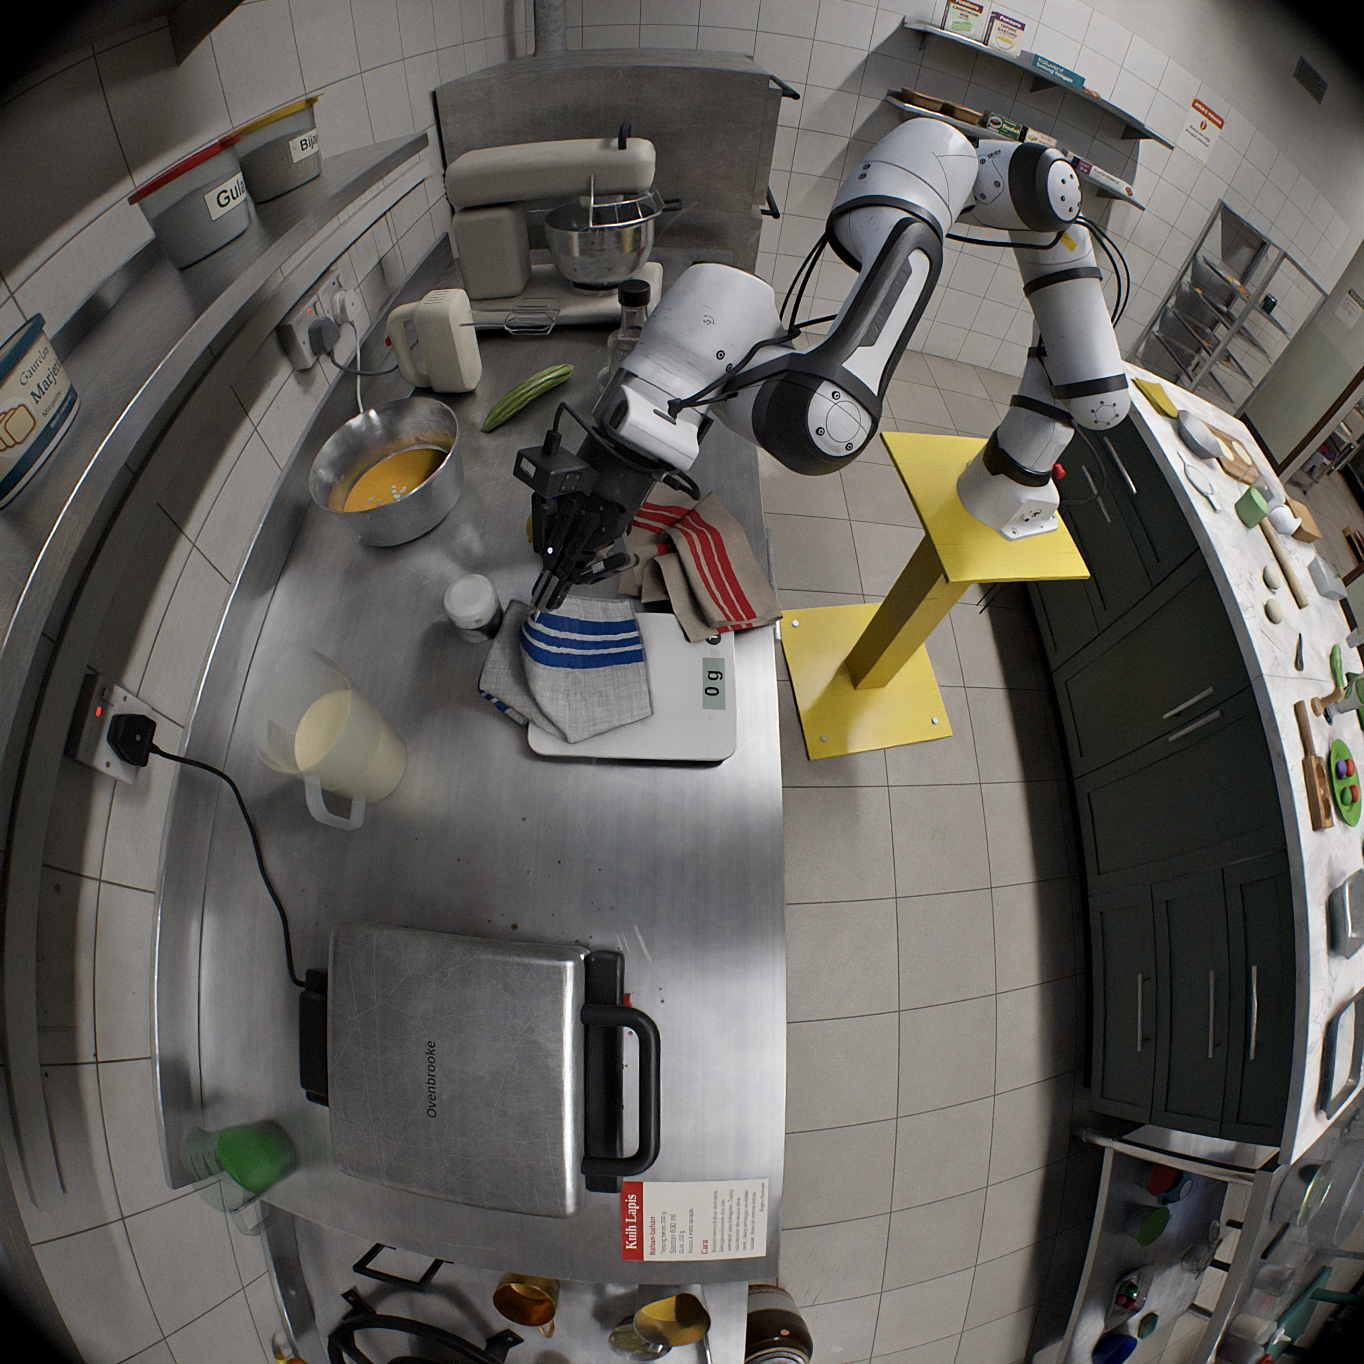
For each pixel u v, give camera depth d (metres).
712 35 1.033
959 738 1.539
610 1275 0.368
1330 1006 0.447
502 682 0.602
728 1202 0.414
